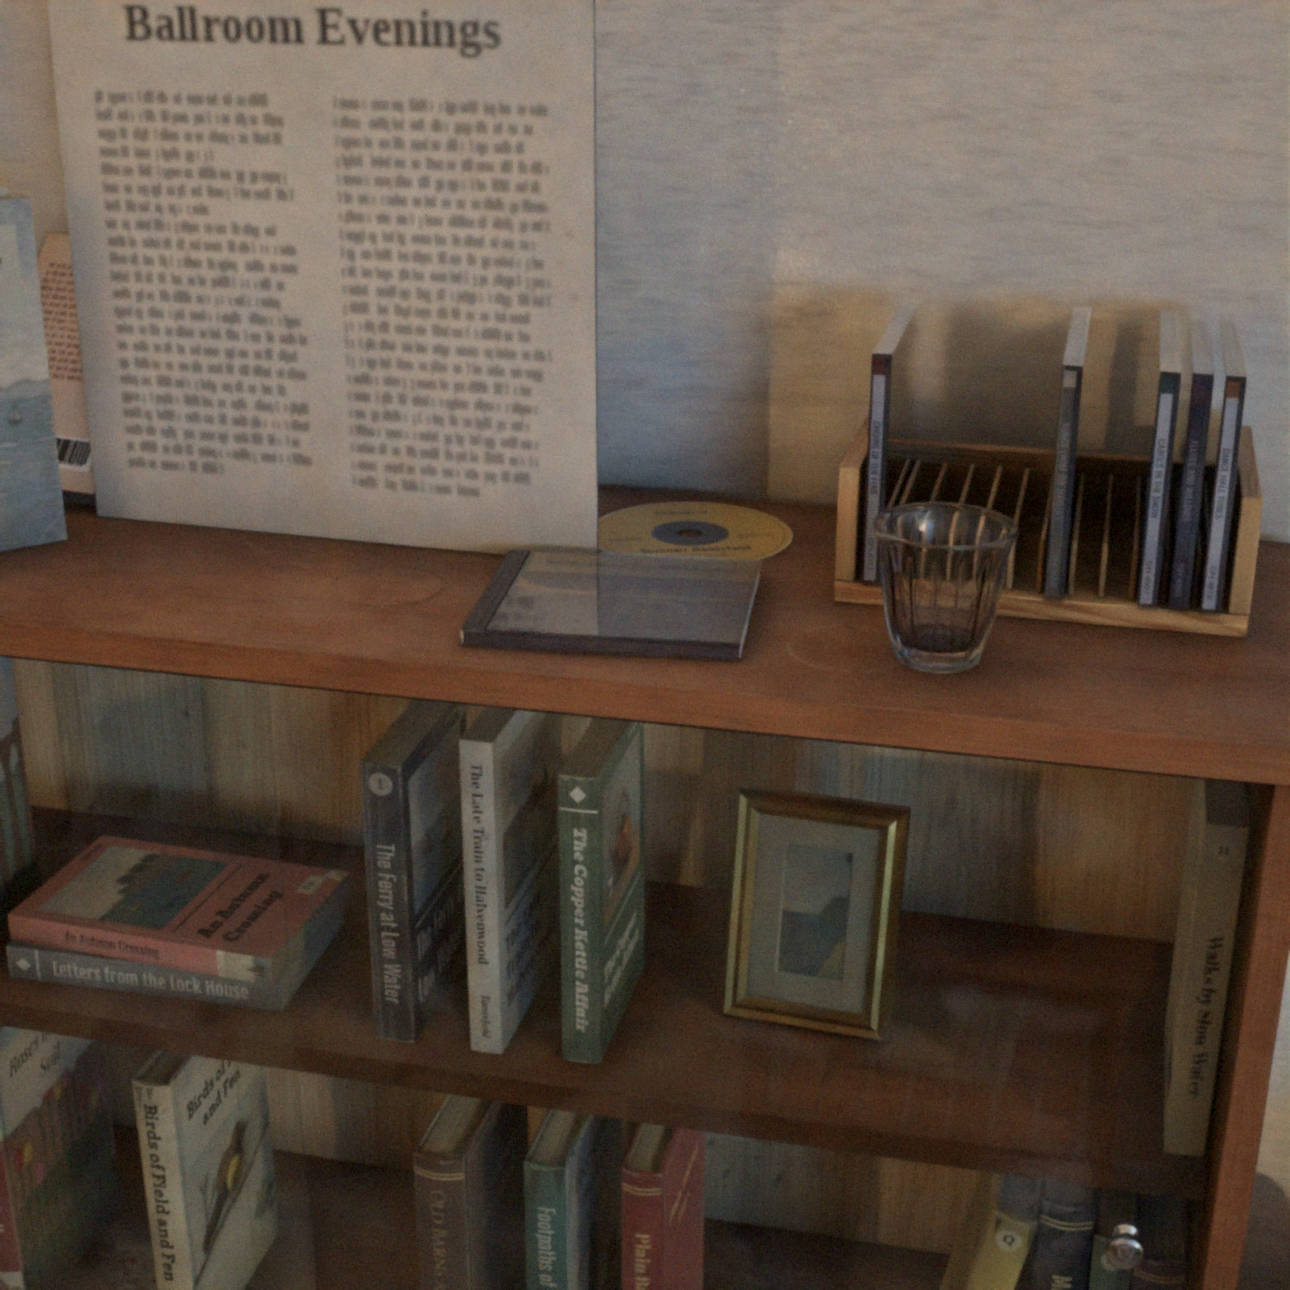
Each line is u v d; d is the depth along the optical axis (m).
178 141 1.081
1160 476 0.985
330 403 1.114
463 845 1.089
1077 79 1.099
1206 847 0.980
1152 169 1.108
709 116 1.155
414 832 1.111
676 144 1.166
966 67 1.111
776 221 1.169
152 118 1.080
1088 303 1.144
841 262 1.169
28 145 1.262
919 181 1.141
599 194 1.187
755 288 1.186
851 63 1.125
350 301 1.088
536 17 1.003
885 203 1.150
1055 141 1.115
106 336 1.137
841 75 1.129
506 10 1.006
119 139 1.090
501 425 1.091
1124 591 1.036
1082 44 1.092
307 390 1.115
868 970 1.144
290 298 1.097
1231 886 0.985
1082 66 1.096
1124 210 1.120
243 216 1.087
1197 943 1.000
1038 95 1.108
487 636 0.990
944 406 1.186
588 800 1.064
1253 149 1.091
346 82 1.043
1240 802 0.997
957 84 1.116
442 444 1.105
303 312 1.098
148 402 1.145
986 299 1.157
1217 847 0.978
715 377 1.213
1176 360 0.997
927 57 1.114
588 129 1.018
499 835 1.089
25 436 1.111
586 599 1.029
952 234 1.147
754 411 1.215
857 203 1.154
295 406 1.121
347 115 1.049
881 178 1.145
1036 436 1.179
